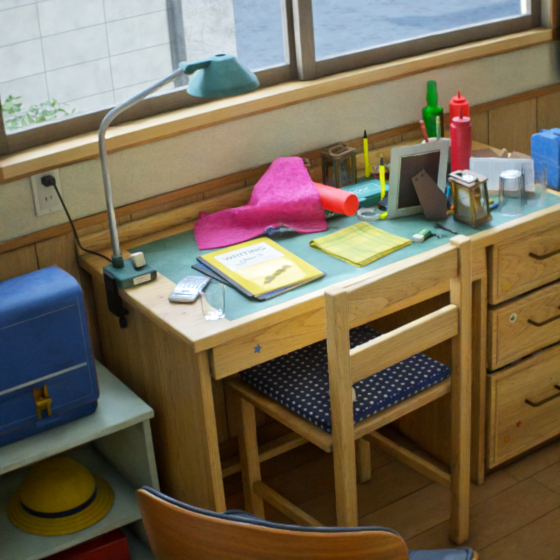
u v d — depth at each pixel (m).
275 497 2.871
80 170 2.798
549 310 3.038
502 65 3.451
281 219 2.930
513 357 3.017
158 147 2.897
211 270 2.703
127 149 2.851
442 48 3.346
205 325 2.476
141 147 2.871
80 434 2.587
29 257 2.793
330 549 1.682
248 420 2.863
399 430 3.406
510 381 3.042
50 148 2.761
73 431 2.600
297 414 2.662
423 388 2.718
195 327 2.471
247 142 3.039
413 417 3.322
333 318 2.400
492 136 3.516
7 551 2.651
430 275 2.544
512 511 3.026
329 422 2.578
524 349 3.029
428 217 2.895
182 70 2.594
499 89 3.475
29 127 2.770
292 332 2.571
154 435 2.835
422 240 2.786
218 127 2.975
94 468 2.951
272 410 2.703
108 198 2.642
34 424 2.558
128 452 2.818
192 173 2.977
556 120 3.653
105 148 2.596
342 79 3.128
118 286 2.687
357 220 2.929
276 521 3.071
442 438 3.226
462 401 2.736
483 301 2.910
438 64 3.297
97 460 2.983
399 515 3.055
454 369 2.716
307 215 2.926
